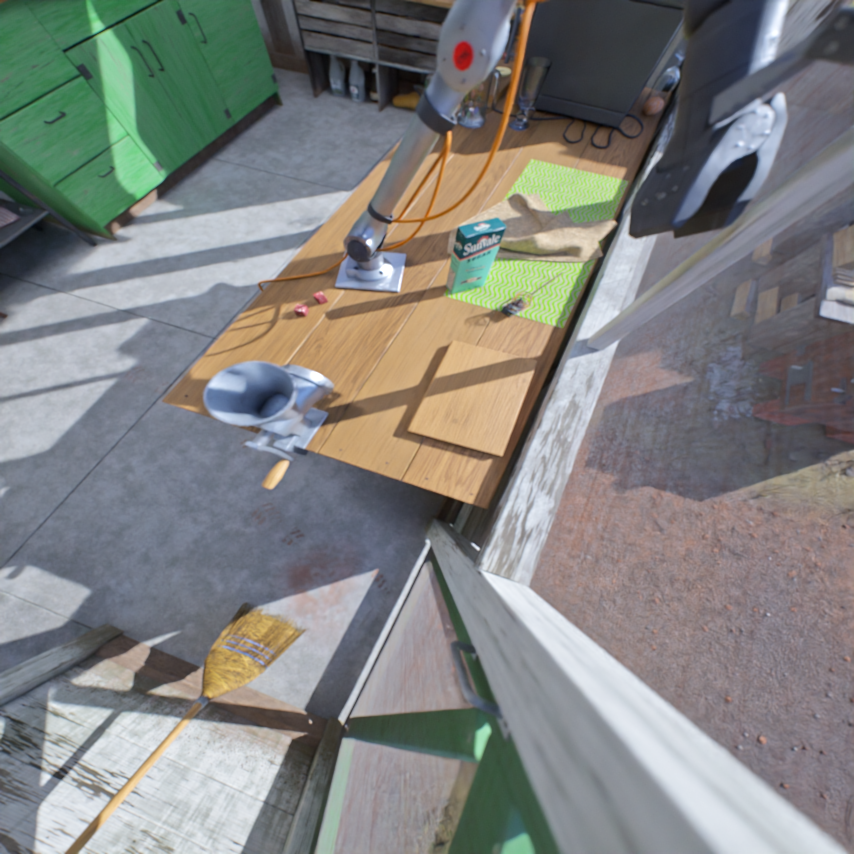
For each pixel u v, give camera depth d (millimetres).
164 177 1928
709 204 349
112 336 1644
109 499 1353
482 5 287
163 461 1416
